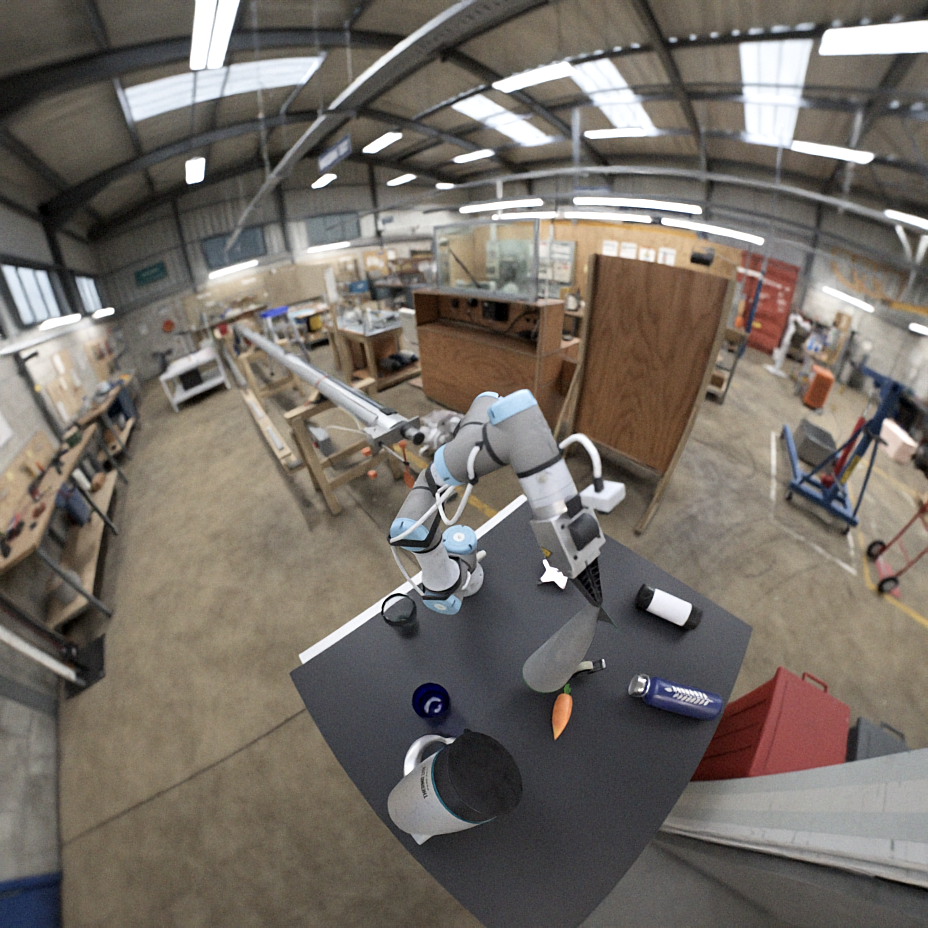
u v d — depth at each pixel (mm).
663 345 1684
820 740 398
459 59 2961
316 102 4070
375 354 4628
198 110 2455
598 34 1956
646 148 5452
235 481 2740
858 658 848
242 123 3457
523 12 1766
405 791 375
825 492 1750
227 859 536
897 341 3039
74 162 1546
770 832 205
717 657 604
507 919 220
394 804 375
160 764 808
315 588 1834
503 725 577
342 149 1537
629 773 441
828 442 2351
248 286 7925
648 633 707
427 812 325
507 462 392
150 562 1919
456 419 2872
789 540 1729
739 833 267
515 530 1042
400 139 7170
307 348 6301
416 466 2774
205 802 733
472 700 630
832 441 2243
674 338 1607
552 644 480
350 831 779
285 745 1074
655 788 396
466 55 2924
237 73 2034
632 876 513
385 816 413
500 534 1033
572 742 525
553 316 2189
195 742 974
